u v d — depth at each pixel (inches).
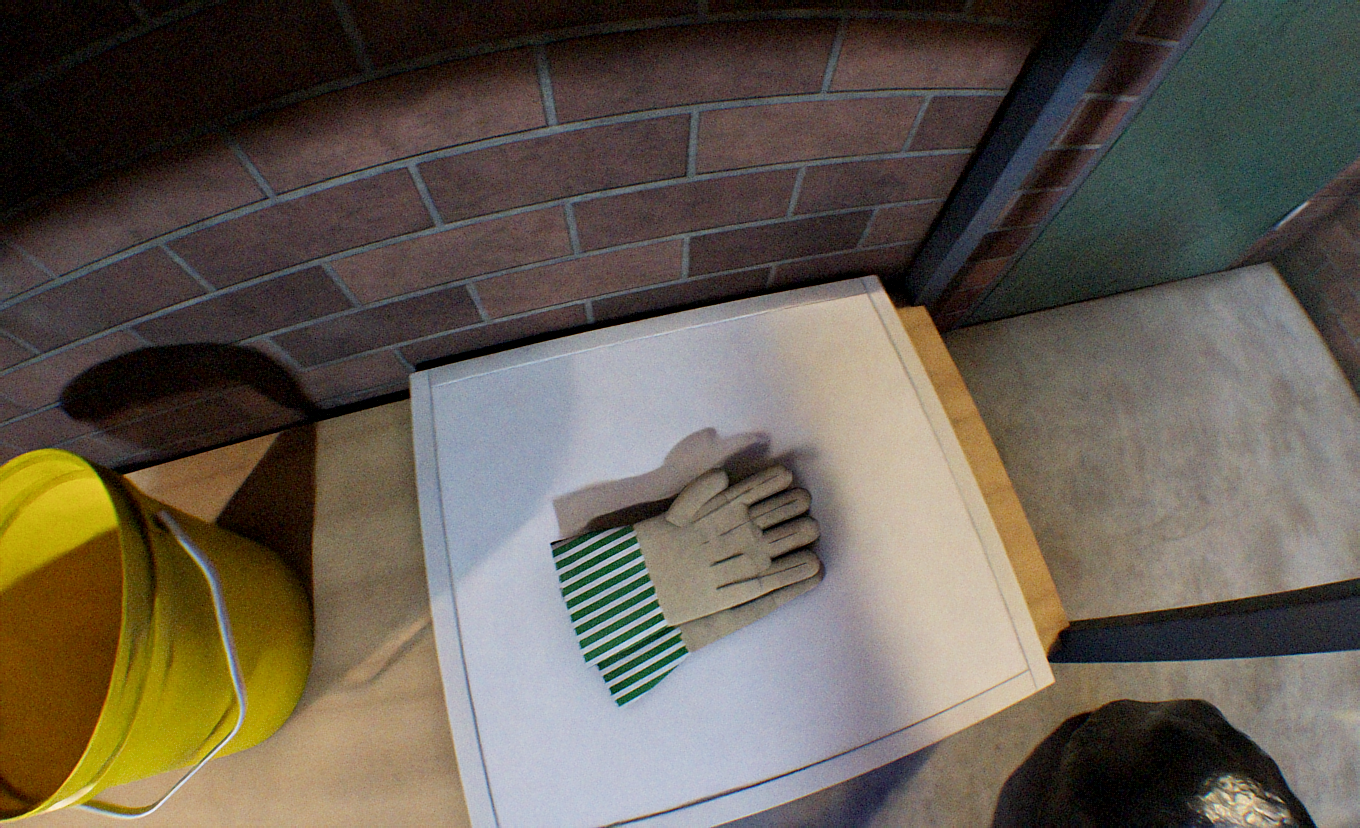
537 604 18.92
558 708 17.45
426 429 21.39
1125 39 15.22
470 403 22.09
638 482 21.04
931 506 21.08
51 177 9.41
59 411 16.76
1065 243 29.20
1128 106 18.70
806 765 16.93
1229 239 35.65
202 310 15.73
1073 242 29.33
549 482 20.85
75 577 14.79
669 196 18.44
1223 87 18.21
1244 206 30.46
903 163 19.70
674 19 12.37
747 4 12.40
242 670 14.50
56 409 16.58
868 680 18.22
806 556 18.66
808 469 21.54
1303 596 10.39
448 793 17.22
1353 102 20.38
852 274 26.57
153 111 9.52
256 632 15.55
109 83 8.43
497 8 10.85
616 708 17.55
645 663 17.55
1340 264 37.08
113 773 9.44
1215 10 14.17
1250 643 11.66
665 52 13.23
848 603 19.39
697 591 18.14
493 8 10.81
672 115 15.27
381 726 18.03
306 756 17.21
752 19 12.85
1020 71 16.18
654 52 13.14
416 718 18.29
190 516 15.65
